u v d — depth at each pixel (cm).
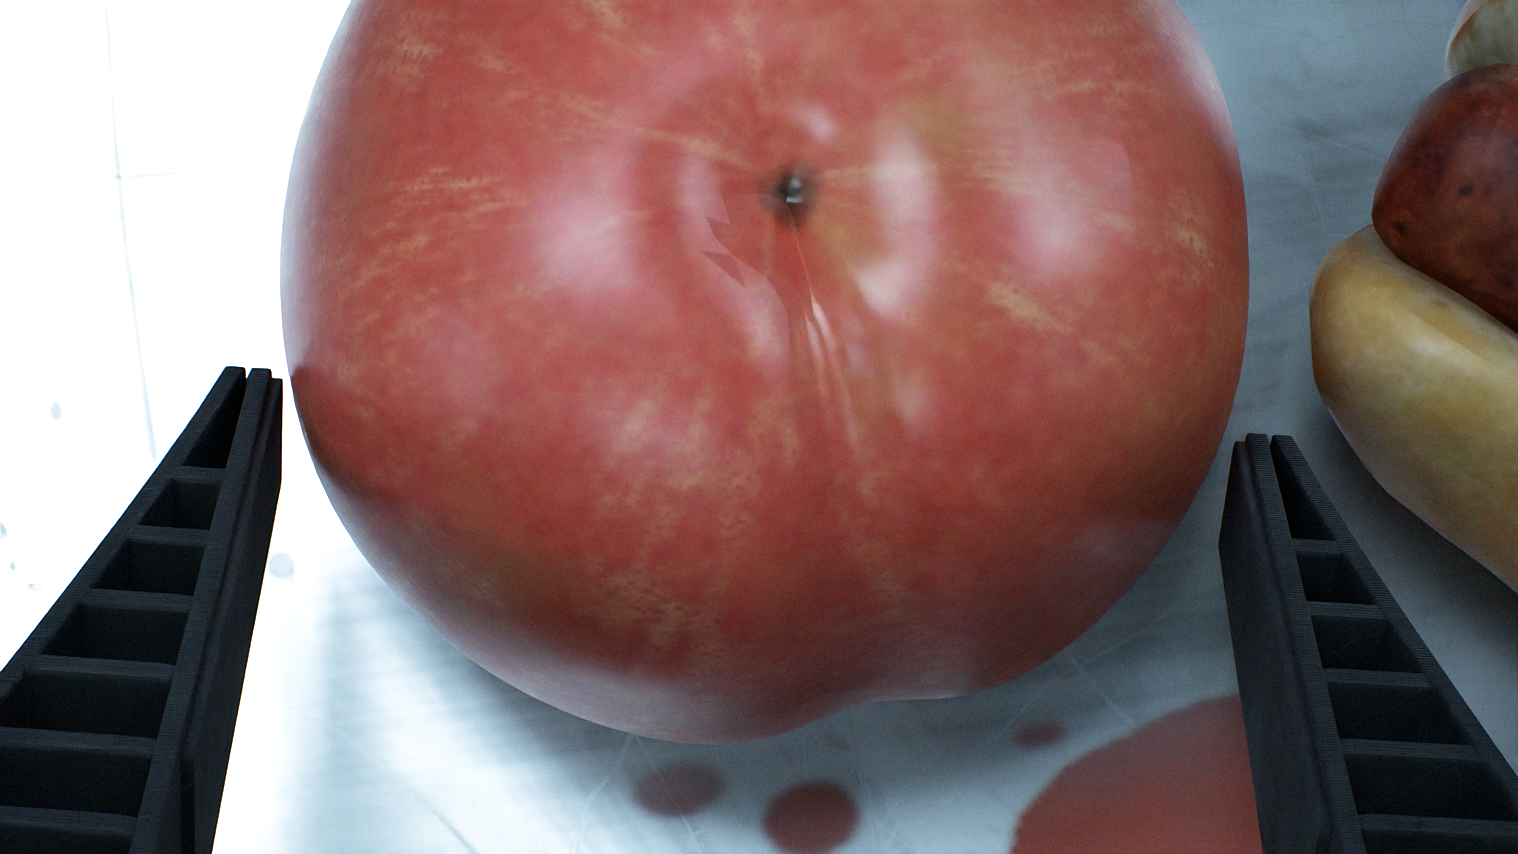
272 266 38.4
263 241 38.4
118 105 38.6
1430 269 35.1
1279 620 31.3
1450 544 38.3
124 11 38.7
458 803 37.7
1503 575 35.9
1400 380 34.5
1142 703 38.0
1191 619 38.1
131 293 38.3
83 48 38.7
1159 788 37.8
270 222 38.5
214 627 30.1
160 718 29.4
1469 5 35.9
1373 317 34.6
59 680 29.3
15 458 38.1
